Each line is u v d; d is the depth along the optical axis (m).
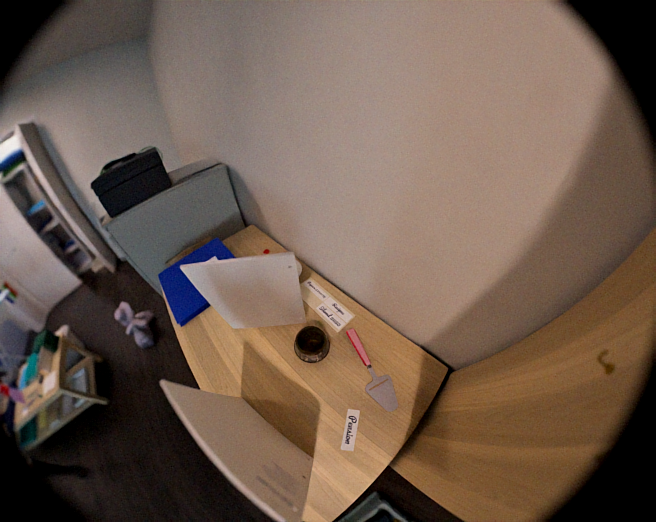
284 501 0.090
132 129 1.295
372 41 0.157
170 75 0.750
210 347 0.439
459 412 0.220
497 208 0.176
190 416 0.137
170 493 0.375
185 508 0.332
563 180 0.096
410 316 0.416
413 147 0.222
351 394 0.354
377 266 0.417
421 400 0.322
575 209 0.094
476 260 0.232
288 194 0.528
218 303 0.382
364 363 0.397
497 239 0.193
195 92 0.613
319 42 0.200
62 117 0.643
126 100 1.073
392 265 0.380
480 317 0.264
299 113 0.328
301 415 0.324
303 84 0.276
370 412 0.320
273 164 0.498
